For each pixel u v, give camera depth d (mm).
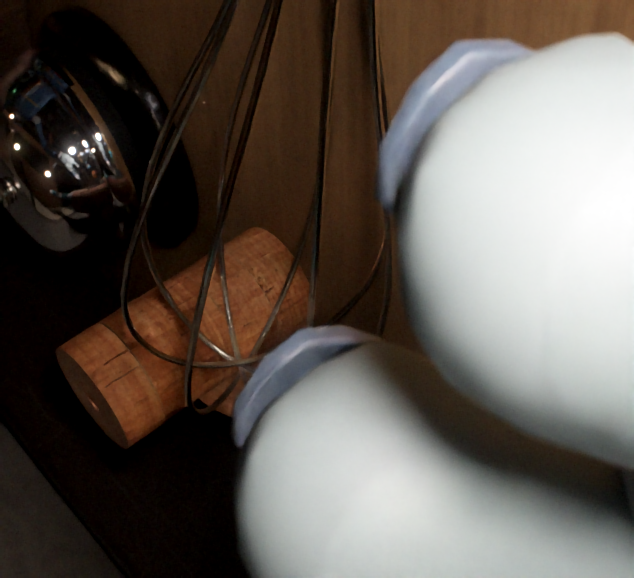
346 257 254
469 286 52
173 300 253
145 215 199
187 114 180
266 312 273
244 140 172
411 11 183
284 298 264
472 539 70
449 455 71
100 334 260
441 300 54
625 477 79
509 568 71
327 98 166
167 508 362
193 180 302
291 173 253
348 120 220
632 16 143
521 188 50
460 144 53
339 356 81
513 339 52
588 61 53
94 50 292
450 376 58
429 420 72
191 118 283
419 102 62
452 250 53
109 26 292
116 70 289
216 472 370
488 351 53
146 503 363
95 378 252
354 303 249
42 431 385
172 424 385
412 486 69
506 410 56
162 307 265
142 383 256
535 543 72
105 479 370
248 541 76
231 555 349
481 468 71
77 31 297
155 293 270
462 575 70
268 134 252
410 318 58
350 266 255
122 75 289
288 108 237
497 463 72
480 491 71
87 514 362
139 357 257
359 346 83
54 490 405
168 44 269
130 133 295
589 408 53
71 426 386
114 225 304
